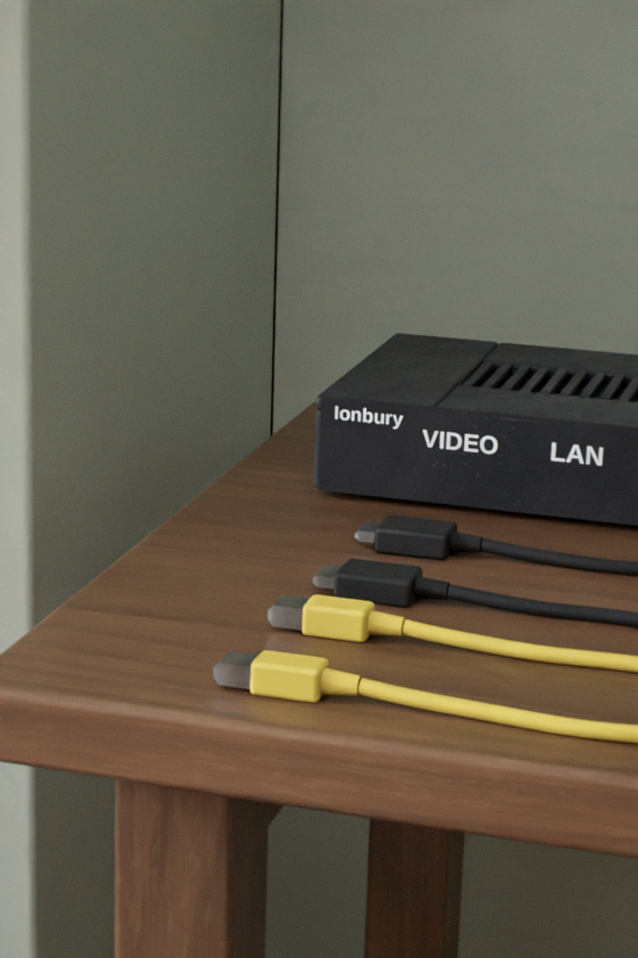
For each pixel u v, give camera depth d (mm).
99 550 1019
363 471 915
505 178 1199
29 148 890
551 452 889
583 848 659
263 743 681
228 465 1202
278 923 1368
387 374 954
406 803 672
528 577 830
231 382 1191
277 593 803
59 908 1017
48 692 702
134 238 1020
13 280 905
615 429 878
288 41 1214
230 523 886
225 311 1167
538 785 657
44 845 990
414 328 1237
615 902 1297
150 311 1052
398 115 1207
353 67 1207
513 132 1191
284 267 1250
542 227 1200
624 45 1161
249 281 1203
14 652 735
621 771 653
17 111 884
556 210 1196
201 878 747
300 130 1226
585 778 653
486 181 1203
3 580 945
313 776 679
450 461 902
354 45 1204
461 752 665
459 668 733
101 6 948
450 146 1203
